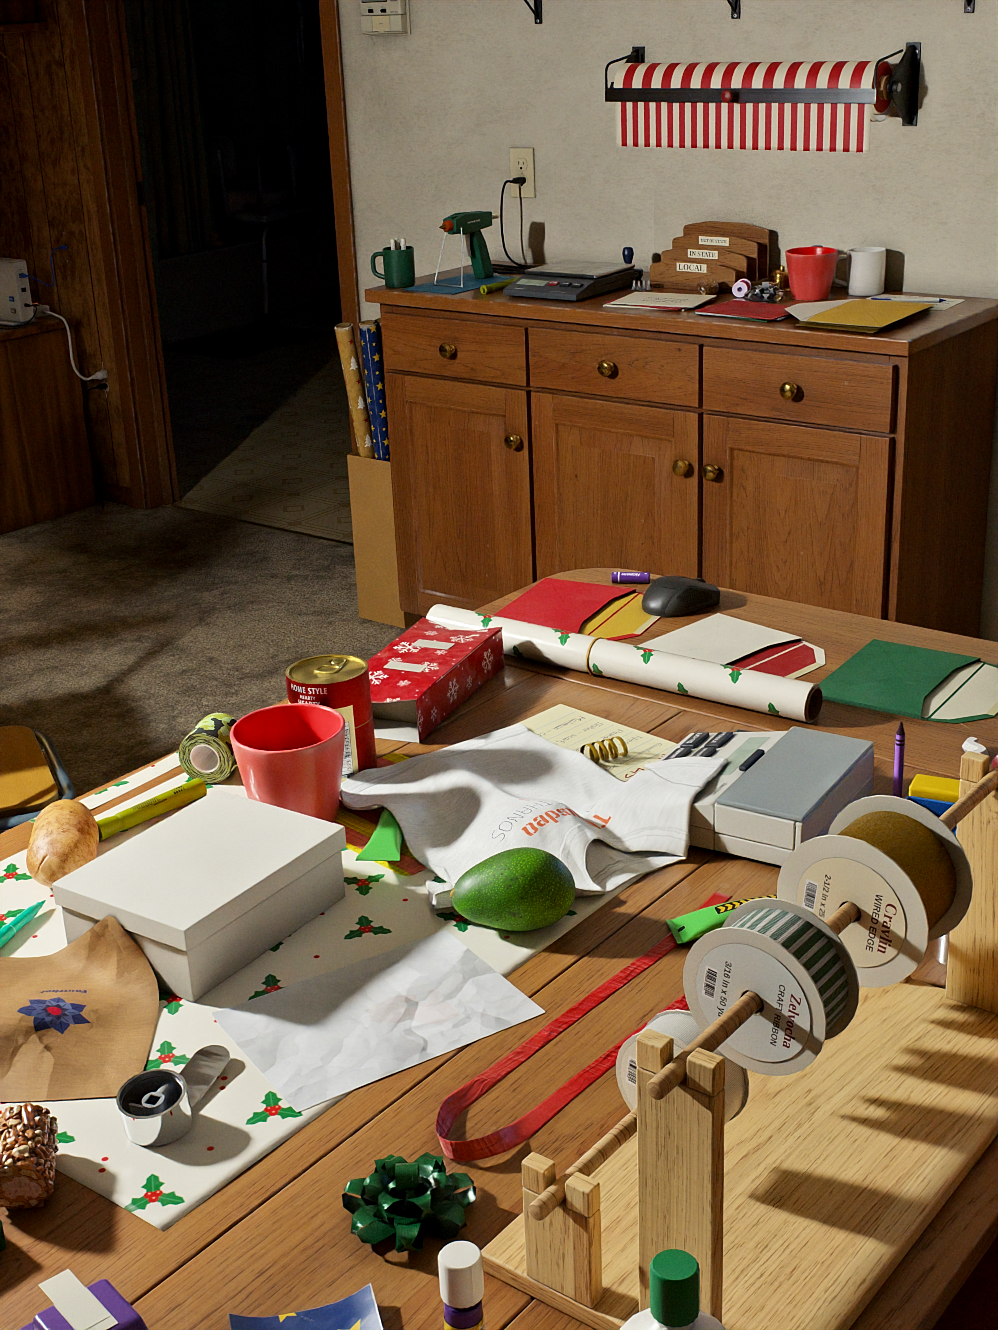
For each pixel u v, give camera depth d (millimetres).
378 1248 1048
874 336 3109
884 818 1044
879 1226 1028
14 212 5249
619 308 3478
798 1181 1070
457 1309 915
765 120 3472
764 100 3444
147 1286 1025
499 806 1530
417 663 1820
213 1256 1047
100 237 5029
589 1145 1133
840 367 3180
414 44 4118
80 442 5280
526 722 1786
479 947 1371
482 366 3710
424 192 4243
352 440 4653
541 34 3888
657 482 3524
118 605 4476
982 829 1189
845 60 3464
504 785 1638
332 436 6103
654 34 3712
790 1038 924
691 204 3789
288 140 9019
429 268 4310
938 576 3431
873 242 3552
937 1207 1053
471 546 3901
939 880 1022
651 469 3521
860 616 2047
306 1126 1164
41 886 1495
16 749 3236
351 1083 1206
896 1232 1023
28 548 4976
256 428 6262
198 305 7986
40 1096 1205
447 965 1347
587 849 1480
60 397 5185
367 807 1562
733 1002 941
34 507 5189
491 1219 1068
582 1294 973
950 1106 1134
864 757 1561
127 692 3908
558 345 3566
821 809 1478
